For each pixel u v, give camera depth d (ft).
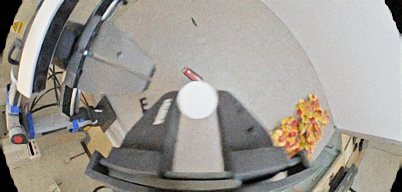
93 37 0.222
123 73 0.277
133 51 0.277
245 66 1.402
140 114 1.421
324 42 0.922
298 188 1.113
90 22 0.194
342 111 1.091
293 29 1.299
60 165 2.104
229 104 0.326
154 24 1.415
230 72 1.405
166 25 1.413
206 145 1.412
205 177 0.184
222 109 0.308
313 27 0.944
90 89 0.249
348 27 0.432
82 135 4.122
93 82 0.250
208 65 1.408
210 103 0.315
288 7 1.075
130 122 1.424
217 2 1.403
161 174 0.173
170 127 0.259
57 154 2.238
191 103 0.315
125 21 1.422
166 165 0.206
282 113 1.398
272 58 1.397
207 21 1.406
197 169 1.414
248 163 0.167
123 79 0.280
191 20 1.409
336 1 0.369
